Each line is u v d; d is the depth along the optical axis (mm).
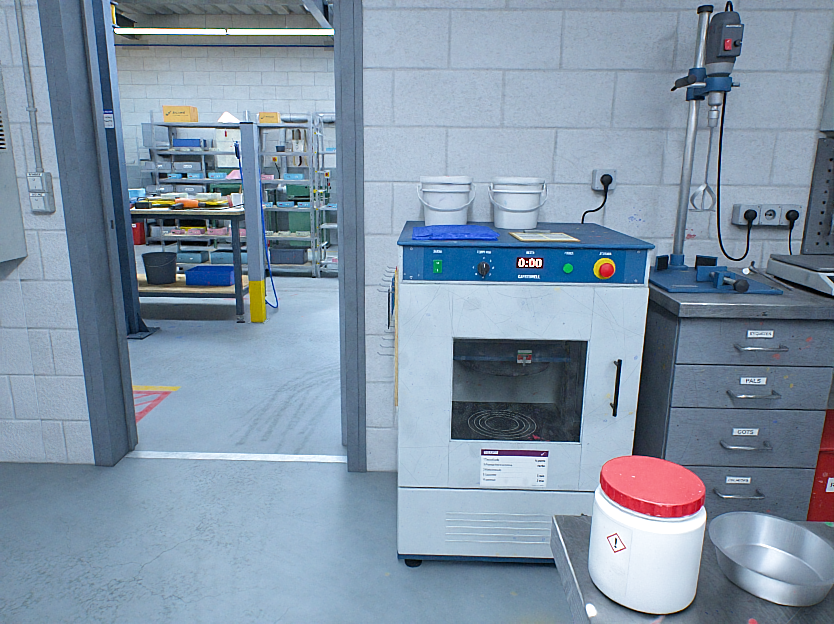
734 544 600
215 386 3489
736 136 2188
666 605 502
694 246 2285
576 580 548
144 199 5138
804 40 2107
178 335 4505
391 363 2429
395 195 2272
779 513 1848
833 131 2177
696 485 513
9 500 2299
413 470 1811
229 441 2804
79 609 1745
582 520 641
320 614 1735
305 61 9019
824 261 1924
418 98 2189
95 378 2468
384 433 2502
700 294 1784
